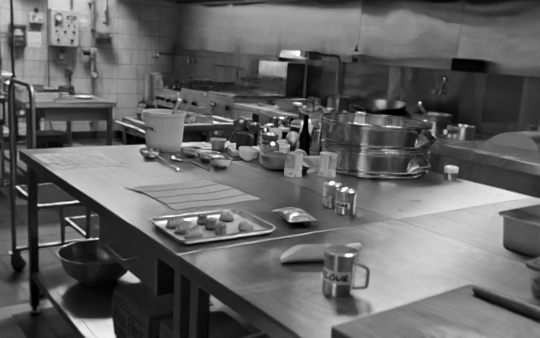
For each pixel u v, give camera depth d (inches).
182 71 331.10
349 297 53.13
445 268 62.09
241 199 84.63
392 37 213.25
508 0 176.30
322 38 243.24
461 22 189.78
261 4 275.47
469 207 88.85
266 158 106.15
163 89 275.64
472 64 182.92
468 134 163.83
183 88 260.23
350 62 224.72
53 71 305.33
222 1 295.71
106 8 311.96
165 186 89.41
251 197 86.13
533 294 56.26
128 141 321.41
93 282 107.30
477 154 143.44
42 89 222.95
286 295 52.69
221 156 107.46
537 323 47.77
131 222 70.89
